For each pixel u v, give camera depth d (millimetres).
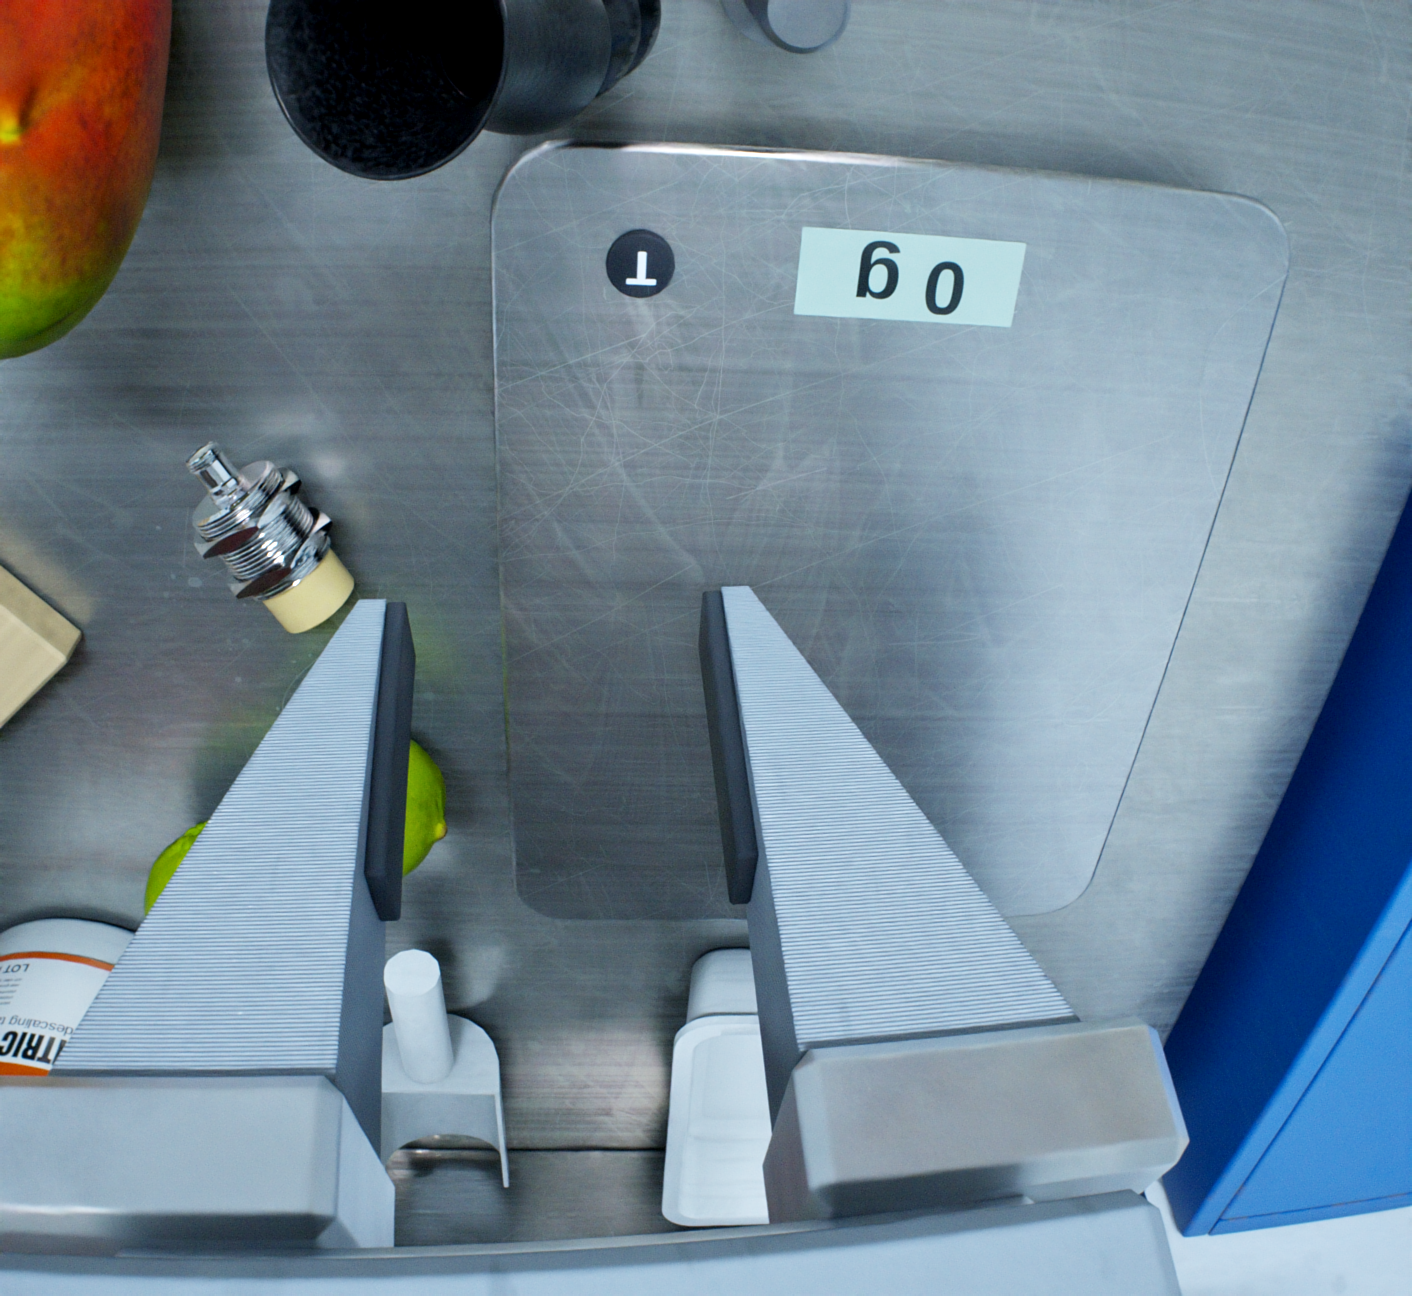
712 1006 472
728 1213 549
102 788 438
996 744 417
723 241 310
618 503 353
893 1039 91
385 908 109
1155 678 404
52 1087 81
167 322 337
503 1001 521
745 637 123
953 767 421
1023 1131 84
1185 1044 598
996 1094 86
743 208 305
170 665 407
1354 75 313
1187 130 322
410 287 337
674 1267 63
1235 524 401
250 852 101
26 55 205
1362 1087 512
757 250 312
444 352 350
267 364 347
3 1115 79
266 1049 88
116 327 336
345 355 348
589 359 327
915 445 348
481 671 417
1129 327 330
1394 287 352
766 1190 103
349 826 103
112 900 473
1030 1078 87
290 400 354
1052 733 415
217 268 329
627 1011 529
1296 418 378
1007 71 311
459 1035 514
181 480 367
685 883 447
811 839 105
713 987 482
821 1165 82
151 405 351
